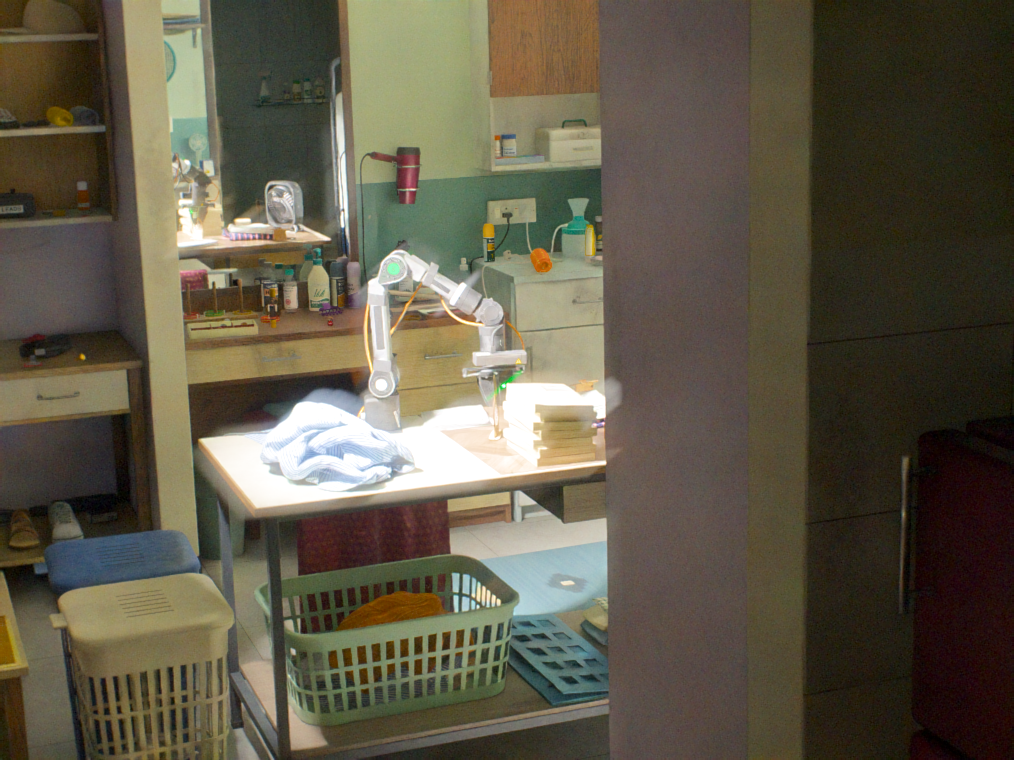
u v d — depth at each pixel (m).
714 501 2.082
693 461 2.126
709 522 2.101
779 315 1.885
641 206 2.195
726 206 1.976
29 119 5.511
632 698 2.386
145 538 4.146
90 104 5.568
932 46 1.819
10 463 5.710
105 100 5.326
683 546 2.179
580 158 6.024
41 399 5.130
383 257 6.025
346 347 5.575
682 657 2.215
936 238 1.867
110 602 3.708
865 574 1.921
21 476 5.731
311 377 5.994
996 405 1.939
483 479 3.767
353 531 4.375
